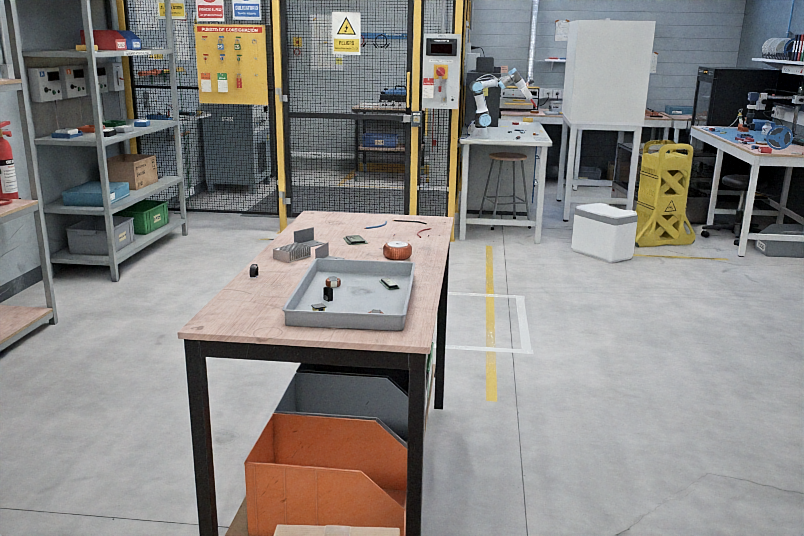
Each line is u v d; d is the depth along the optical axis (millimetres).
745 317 4331
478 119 5523
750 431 3069
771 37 7031
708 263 5364
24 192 4527
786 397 3368
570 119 6226
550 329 4102
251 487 2022
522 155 6186
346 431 2240
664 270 5184
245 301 2010
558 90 8197
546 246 5726
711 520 2496
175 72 5481
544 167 5597
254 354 1804
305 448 2275
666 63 8043
